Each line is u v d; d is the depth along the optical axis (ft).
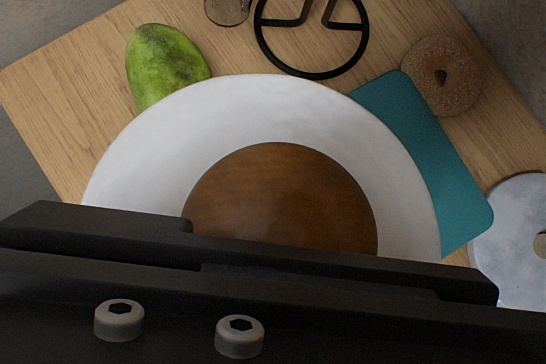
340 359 0.198
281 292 0.224
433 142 1.444
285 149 0.379
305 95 0.556
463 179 1.432
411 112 1.452
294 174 0.364
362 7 1.671
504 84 1.715
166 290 0.211
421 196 0.552
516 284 1.539
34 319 0.195
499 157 1.667
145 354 0.182
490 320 0.226
